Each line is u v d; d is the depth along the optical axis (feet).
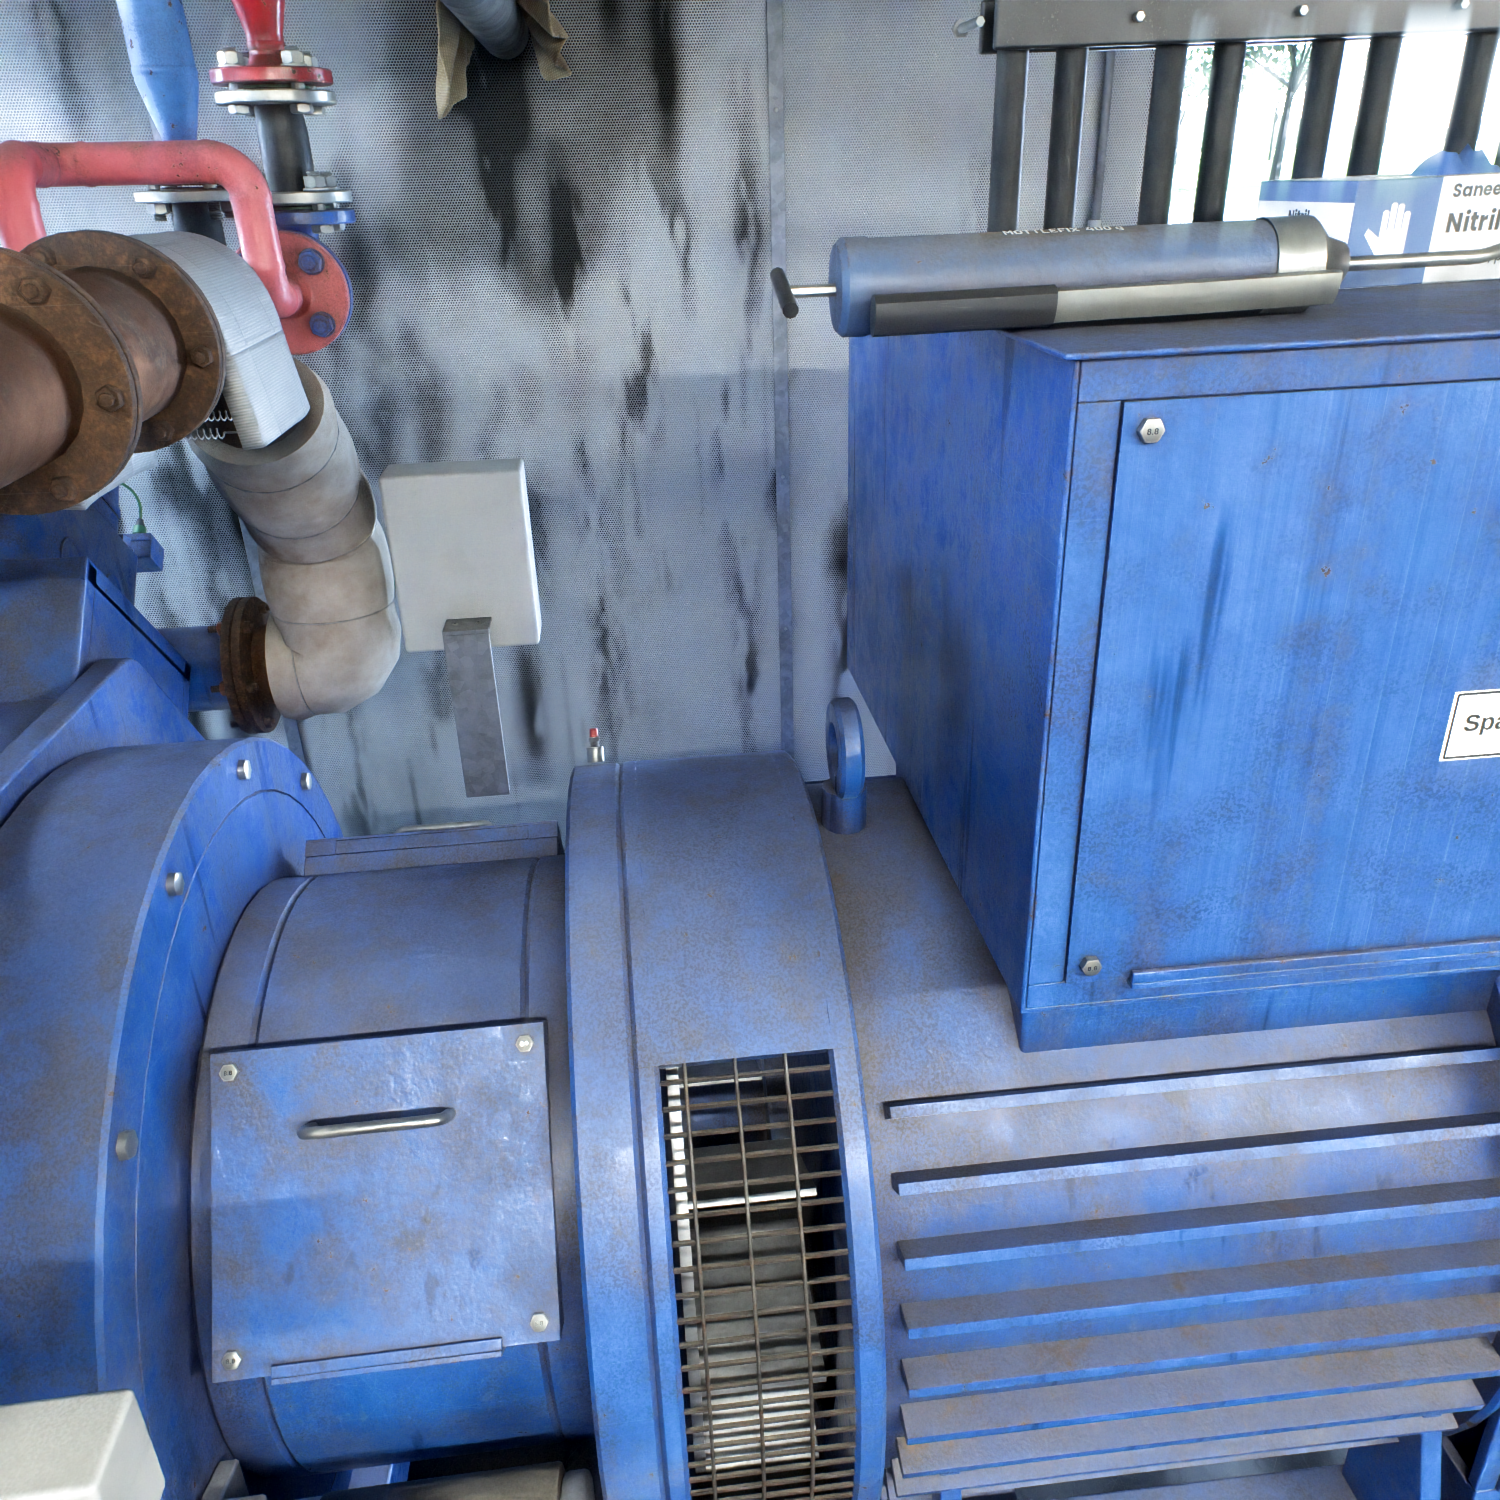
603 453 7.931
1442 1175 3.339
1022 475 2.529
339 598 5.281
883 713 4.168
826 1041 3.165
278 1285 3.183
